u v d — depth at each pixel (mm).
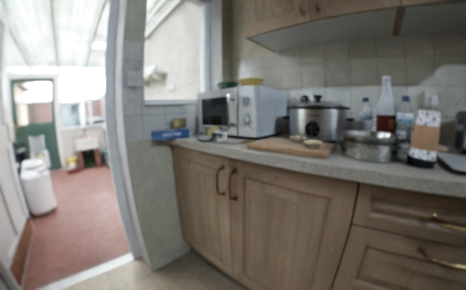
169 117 1071
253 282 754
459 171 269
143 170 965
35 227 1160
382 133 540
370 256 410
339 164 446
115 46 919
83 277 819
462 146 417
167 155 1080
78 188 2193
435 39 535
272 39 936
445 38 501
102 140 3626
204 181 899
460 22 387
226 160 771
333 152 582
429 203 302
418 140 356
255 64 1280
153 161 1011
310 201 540
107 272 919
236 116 930
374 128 712
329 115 716
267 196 650
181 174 1059
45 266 799
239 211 756
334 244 485
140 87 912
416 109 657
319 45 954
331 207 490
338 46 881
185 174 1016
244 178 723
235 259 819
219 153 746
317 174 483
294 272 595
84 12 1586
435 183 275
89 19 1748
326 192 498
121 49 820
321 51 953
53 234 1146
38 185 1339
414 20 488
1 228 608
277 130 1024
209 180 870
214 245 925
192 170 960
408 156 387
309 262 552
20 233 814
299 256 576
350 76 868
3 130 853
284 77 1144
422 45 584
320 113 731
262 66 1244
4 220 667
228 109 905
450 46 493
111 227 1436
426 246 299
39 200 1336
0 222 616
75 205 1718
